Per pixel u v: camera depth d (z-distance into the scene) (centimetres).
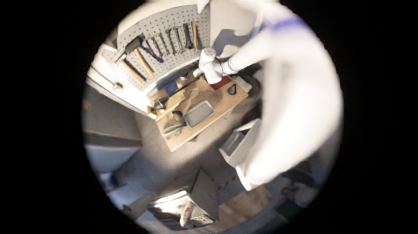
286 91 5.2
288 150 7.8
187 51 53.9
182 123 58.7
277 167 11.3
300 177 55.4
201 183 72.6
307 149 5.5
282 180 105.0
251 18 39.8
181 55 54.1
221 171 122.0
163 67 52.7
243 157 52.4
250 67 112.5
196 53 61.2
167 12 15.7
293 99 5.4
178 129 57.3
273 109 7.2
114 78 25.1
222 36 56.6
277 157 10.1
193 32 39.8
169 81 68.6
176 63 58.1
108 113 65.3
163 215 28.8
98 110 41.5
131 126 122.1
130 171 106.0
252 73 117.9
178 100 62.5
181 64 62.5
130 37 14.9
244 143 55.6
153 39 27.0
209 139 139.5
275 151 10.1
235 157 52.6
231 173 120.4
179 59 56.5
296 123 5.8
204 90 67.3
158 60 44.2
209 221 30.2
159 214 28.7
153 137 137.8
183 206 36.8
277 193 94.1
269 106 10.3
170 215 30.6
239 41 72.1
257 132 58.0
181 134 56.2
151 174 112.6
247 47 22.1
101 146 34.0
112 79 24.0
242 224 68.1
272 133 10.2
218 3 20.4
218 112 61.4
